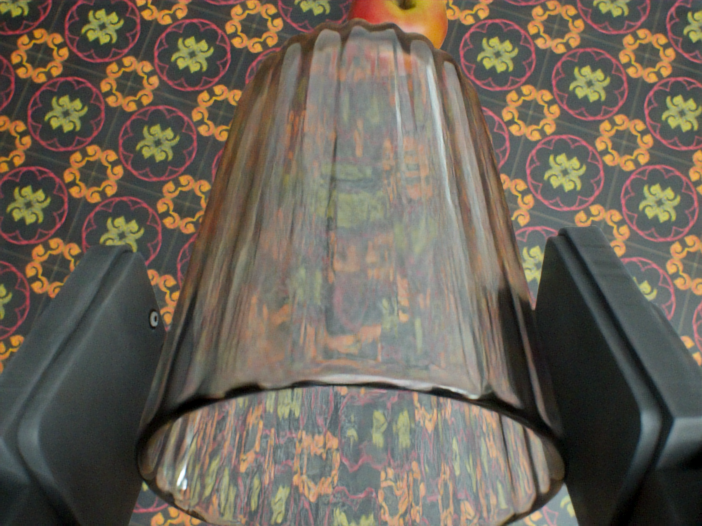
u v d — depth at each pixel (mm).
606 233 366
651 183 371
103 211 364
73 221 363
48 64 377
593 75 381
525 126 375
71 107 373
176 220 364
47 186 366
